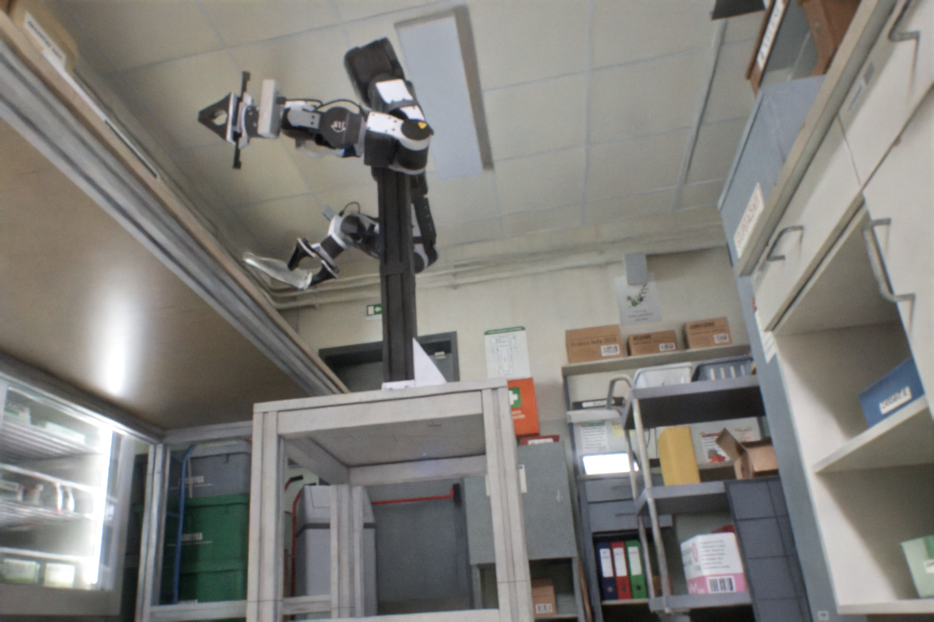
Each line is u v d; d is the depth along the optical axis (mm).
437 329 4954
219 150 4004
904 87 875
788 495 1941
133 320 1427
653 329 4630
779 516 2089
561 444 4032
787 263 1335
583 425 4503
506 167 4299
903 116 885
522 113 3851
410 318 1276
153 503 2102
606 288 4793
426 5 3145
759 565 2043
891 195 934
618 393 4539
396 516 4838
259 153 4048
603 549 3765
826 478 1391
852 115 1016
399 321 1278
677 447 2360
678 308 4642
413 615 919
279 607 975
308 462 1222
